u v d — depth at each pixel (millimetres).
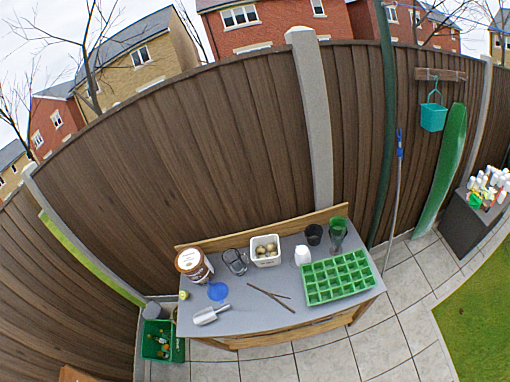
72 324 733
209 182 980
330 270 841
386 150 783
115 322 1173
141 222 1082
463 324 656
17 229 580
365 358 923
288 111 810
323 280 799
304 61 654
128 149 814
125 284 1508
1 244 417
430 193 1169
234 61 668
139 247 1217
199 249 977
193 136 836
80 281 1016
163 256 1295
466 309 733
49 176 800
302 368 1031
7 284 368
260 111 797
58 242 936
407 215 1391
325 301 716
